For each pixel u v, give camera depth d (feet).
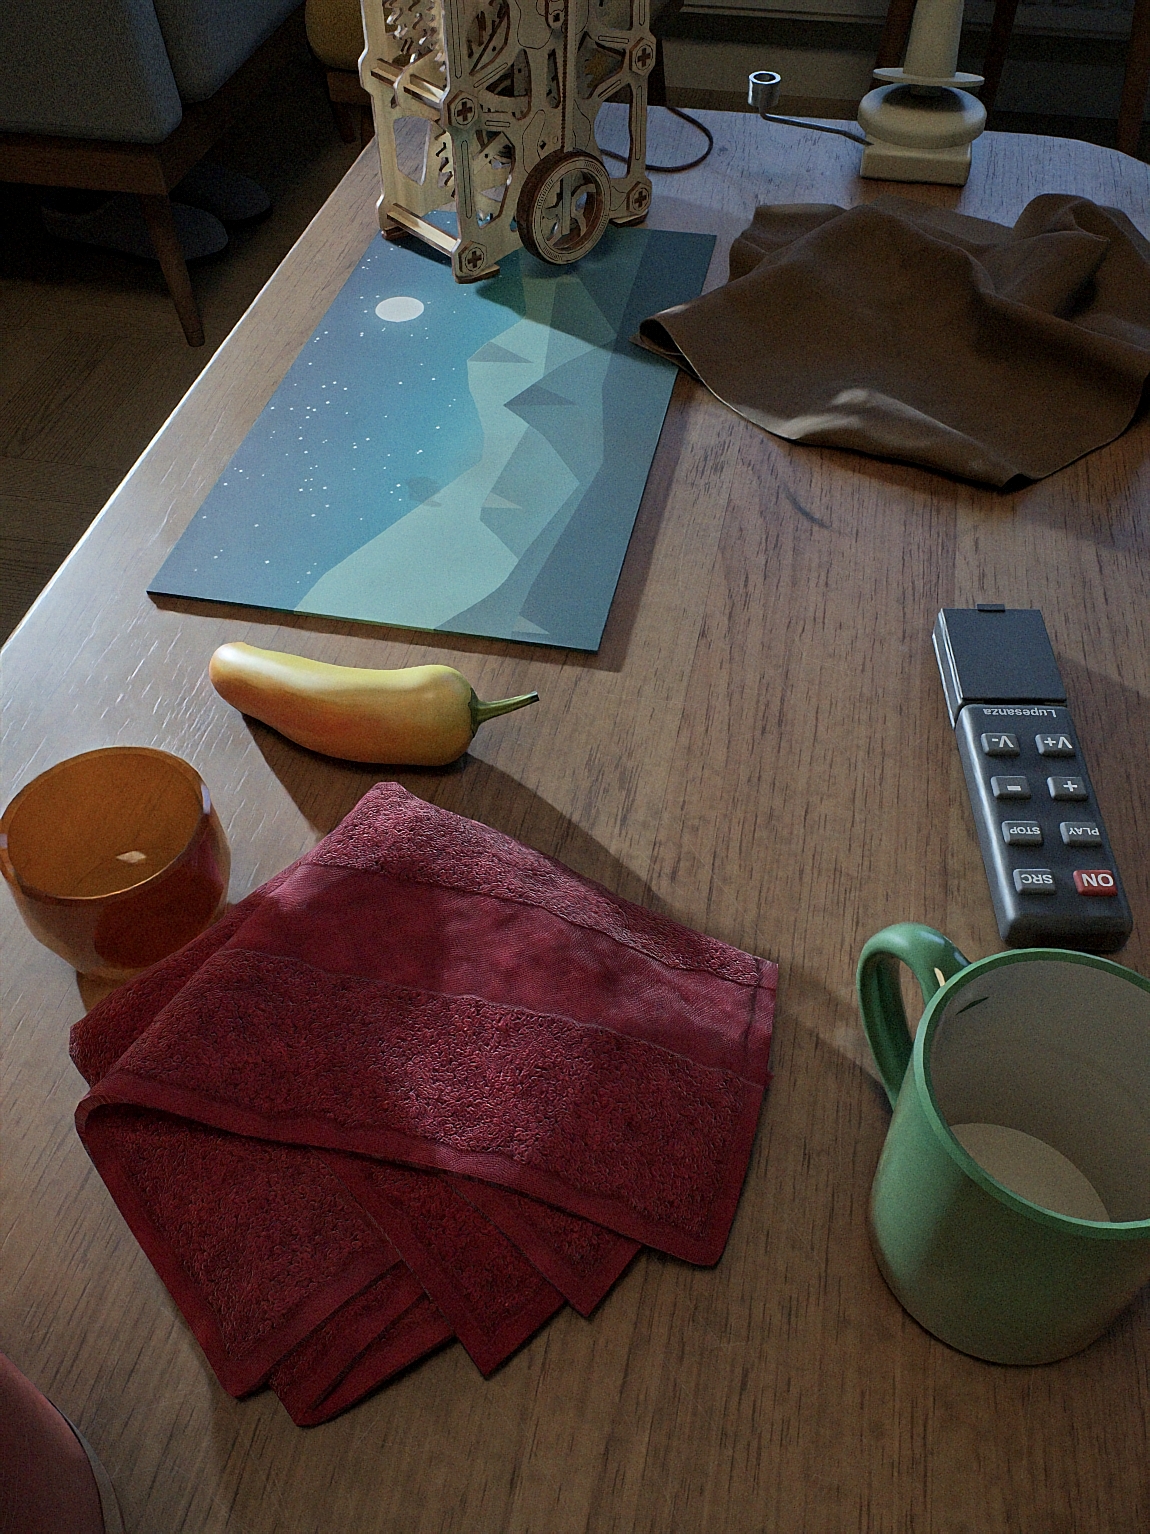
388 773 1.740
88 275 6.005
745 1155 1.321
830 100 7.242
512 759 1.755
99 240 6.066
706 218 2.777
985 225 2.734
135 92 4.667
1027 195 2.837
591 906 1.486
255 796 1.715
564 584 1.979
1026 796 1.621
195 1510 1.161
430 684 1.663
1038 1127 1.351
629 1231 1.267
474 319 2.494
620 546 2.038
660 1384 1.228
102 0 4.451
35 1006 1.506
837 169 2.928
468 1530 1.149
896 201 2.813
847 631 1.917
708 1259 1.283
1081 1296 1.089
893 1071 1.347
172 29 4.779
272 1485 1.174
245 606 1.959
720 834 1.666
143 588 1.993
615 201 2.699
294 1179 1.294
